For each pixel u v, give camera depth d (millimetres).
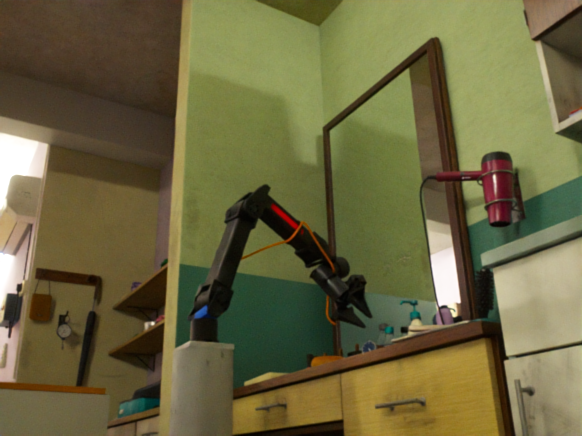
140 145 4321
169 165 4435
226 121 2358
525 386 1023
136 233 4326
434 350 1218
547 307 1014
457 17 2013
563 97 1426
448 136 1899
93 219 4192
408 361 1276
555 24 1416
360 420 1376
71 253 4032
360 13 2542
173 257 2103
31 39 3689
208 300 1365
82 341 3879
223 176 2263
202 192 2191
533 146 1652
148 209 4439
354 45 2537
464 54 1952
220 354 1296
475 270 1749
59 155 4218
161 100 4328
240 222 1504
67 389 2051
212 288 1383
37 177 4207
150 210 4445
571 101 1440
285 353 2147
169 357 1962
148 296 3772
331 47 2700
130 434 2404
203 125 2294
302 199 2429
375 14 2442
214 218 2181
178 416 1244
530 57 1716
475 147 1837
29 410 1956
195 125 2274
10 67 3933
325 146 2500
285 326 2185
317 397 1536
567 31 1437
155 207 4475
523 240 1062
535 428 993
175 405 1260
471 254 1773
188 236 2100
